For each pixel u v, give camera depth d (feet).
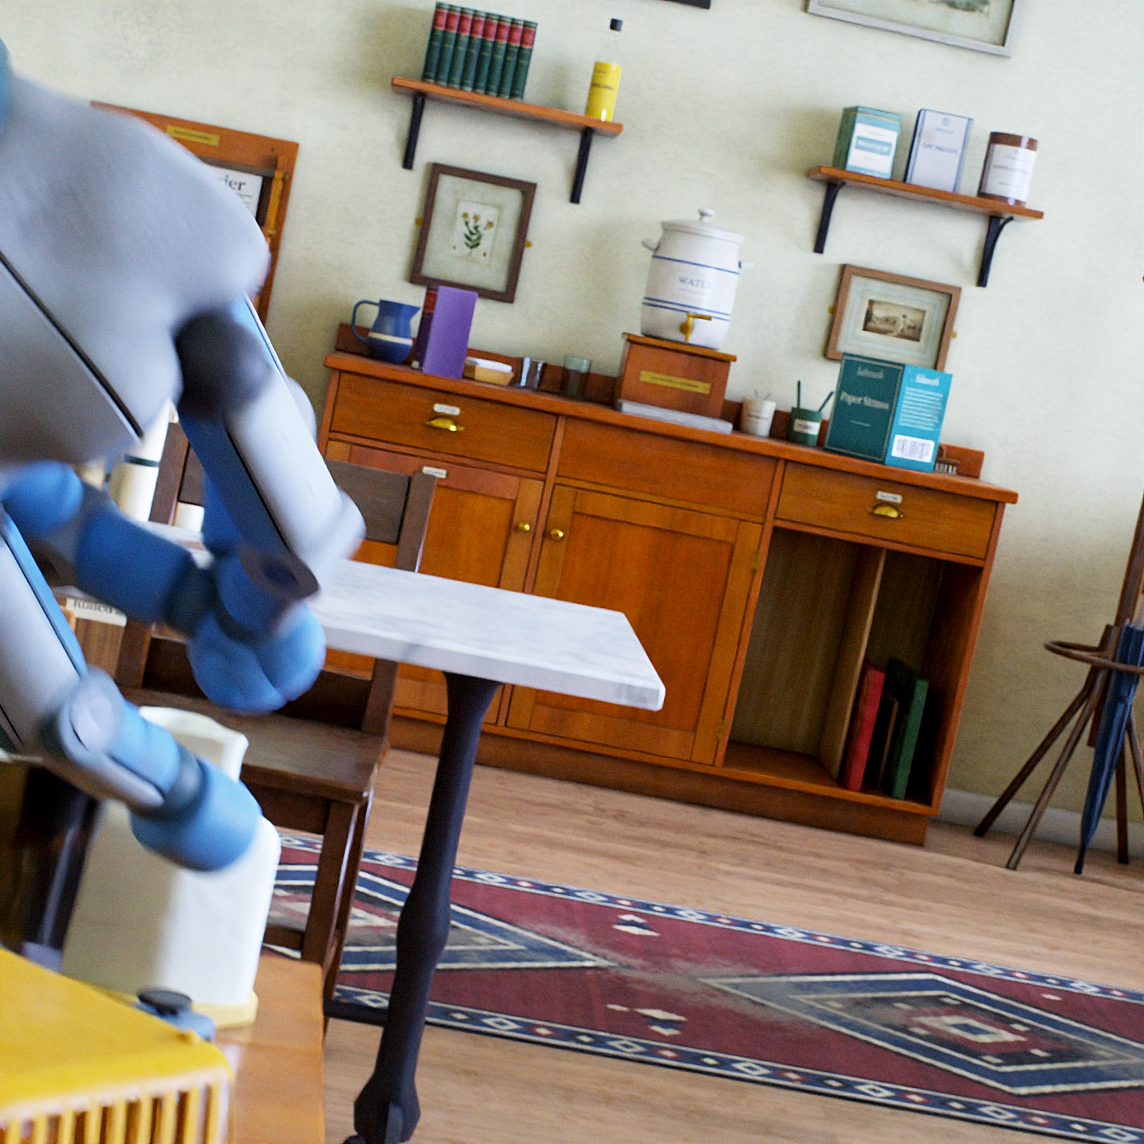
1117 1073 14.207
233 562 1.921
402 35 20.586
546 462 19.462
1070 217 21.056
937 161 20.533
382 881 15.241
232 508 1.821
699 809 19.787
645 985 14.050
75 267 1.687
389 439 19.374
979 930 17.376
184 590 1.990
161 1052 2.624
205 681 1.996
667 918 15.778
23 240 1.672
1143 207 21.081
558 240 20.841
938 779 19.913
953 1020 14.660
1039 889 19.312
